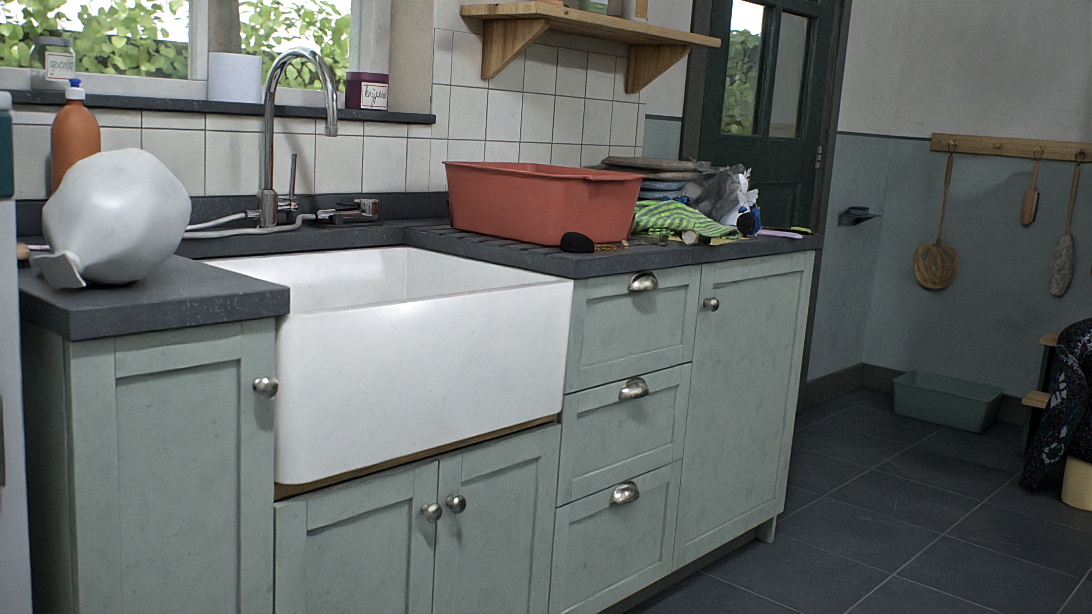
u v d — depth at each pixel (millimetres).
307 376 1396
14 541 1190
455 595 1773
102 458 1206
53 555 1254
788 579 2580
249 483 1380
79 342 1159
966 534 2954
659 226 2279
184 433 1297
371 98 2186
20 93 1604
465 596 1795
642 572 2246
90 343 1169
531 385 1784
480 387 1680
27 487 1293
